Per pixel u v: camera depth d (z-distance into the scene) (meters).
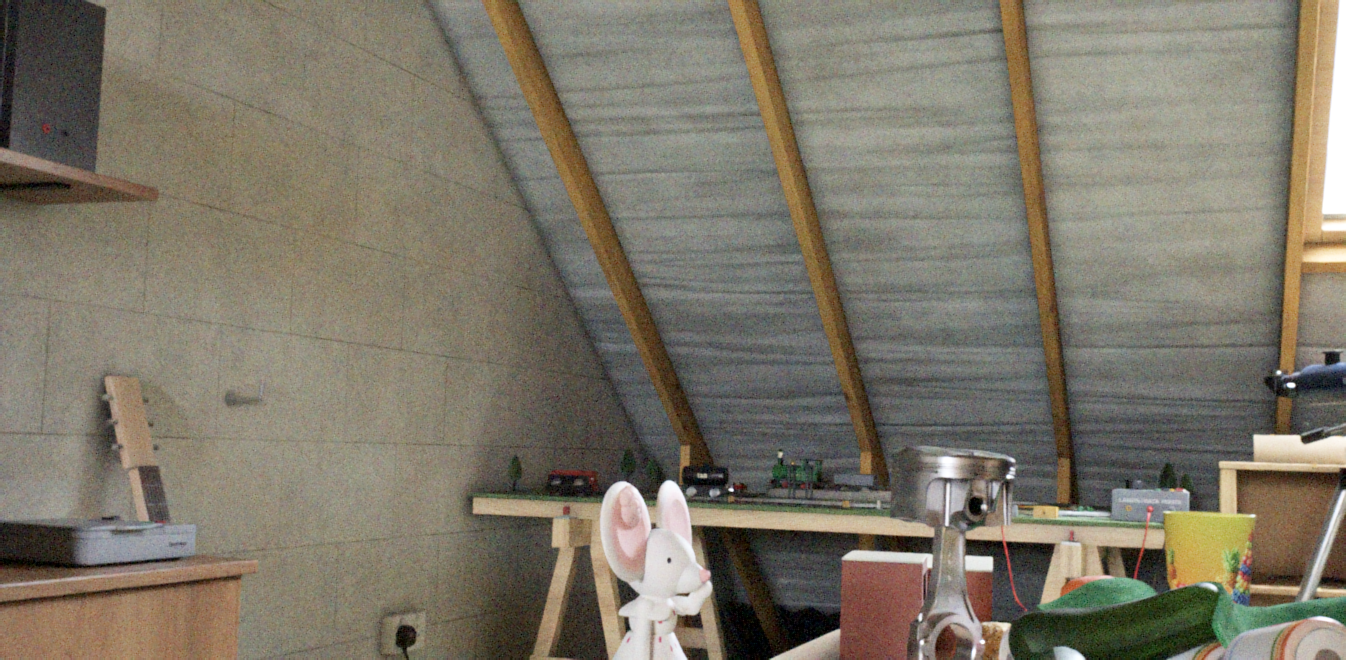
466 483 3.794
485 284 3.890
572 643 4.428
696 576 0.718
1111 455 4.417
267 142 2.989
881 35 3.365
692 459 4.742
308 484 3.129
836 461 4.772
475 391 3.839
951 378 4.299
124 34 2.595
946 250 3.878
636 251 4.173
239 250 2.904
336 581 3.230
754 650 5.973
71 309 2.477
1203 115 3.338
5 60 2.091
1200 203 3.547
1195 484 4.435
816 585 5.446
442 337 3.673
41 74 2.125
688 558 0.722
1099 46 3.255
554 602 3.773
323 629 3.184
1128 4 3.152
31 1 2.109
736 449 4.851
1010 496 1.067
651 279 4.256
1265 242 3.603
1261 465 3.303
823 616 5.579
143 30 2.641
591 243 4.039
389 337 3.436
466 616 3.796
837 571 5.328
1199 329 3.895
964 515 1.038
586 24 3.545
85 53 2.201
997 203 3.704
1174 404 4.161
